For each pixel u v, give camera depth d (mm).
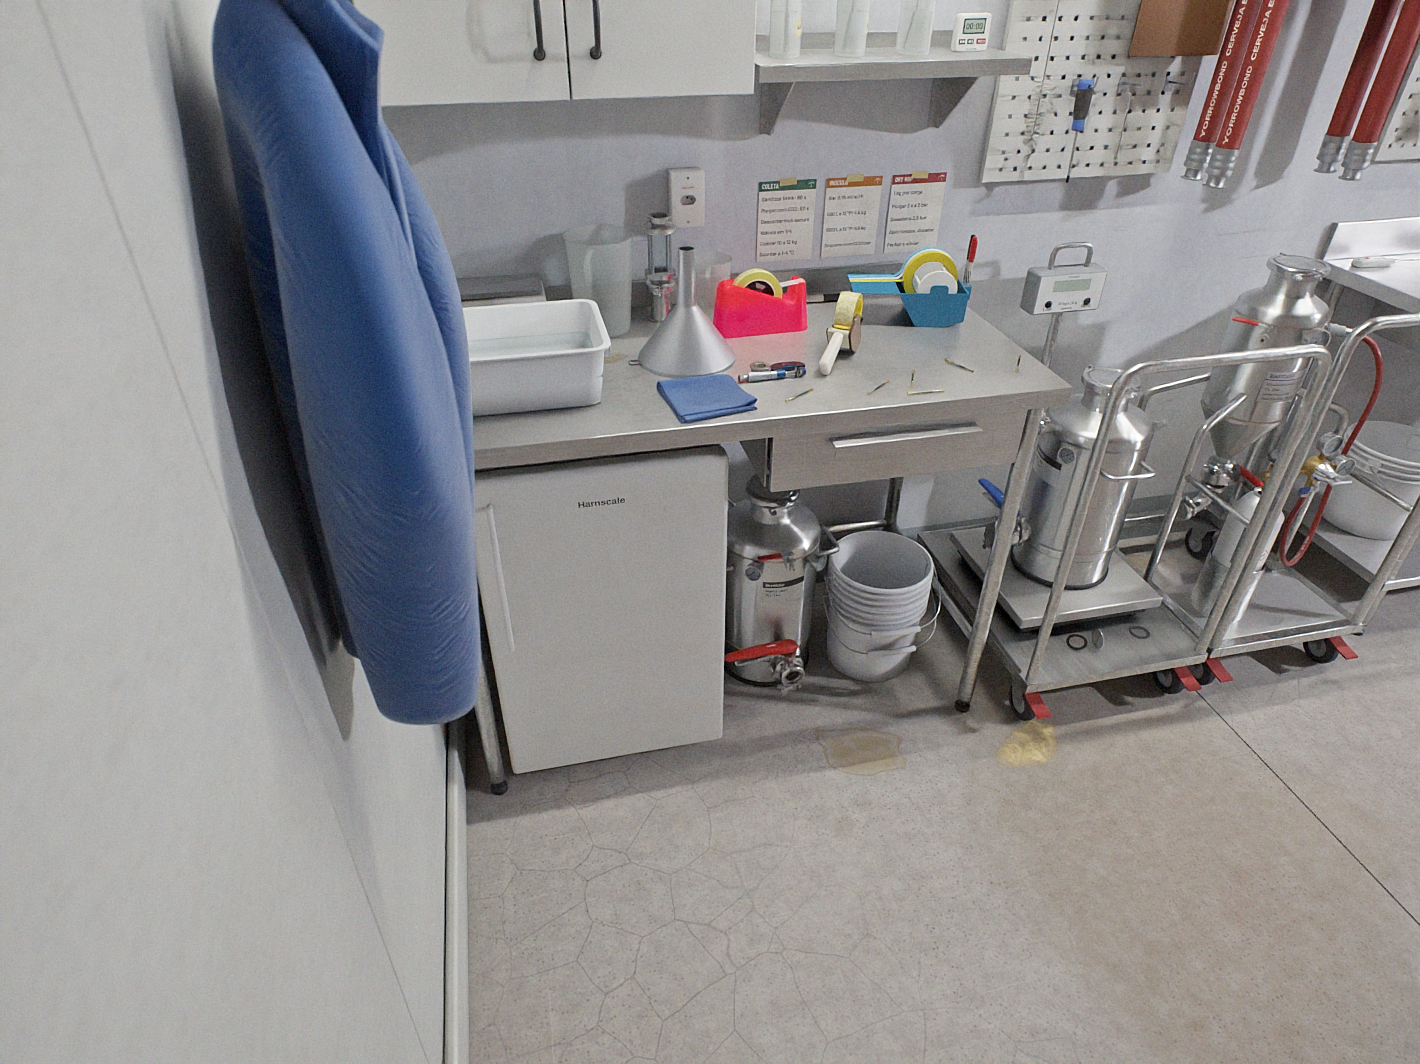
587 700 1951
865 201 2054
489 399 1577
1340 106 2123
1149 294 2379
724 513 1750
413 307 828
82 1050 445
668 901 1821
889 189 2052
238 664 738
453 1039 1461
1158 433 2667
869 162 2006
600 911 1802
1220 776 2094
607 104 1816
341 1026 899
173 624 619
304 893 835
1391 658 2433
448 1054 1441
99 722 503
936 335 1923
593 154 1864
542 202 1895
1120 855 1916
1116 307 2378
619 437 1550
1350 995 1668
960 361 1810
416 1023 1271
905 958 1723
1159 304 2404
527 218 1907
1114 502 2145
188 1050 560
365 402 786
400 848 1319
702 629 1910
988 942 1751
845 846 1931
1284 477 1949
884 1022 1623
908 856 1911
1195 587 2355
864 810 2009
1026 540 2310
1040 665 2093
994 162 2040
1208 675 2287
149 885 537
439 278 1096
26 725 434
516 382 1567
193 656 647
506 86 1490
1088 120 2034
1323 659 2382
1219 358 1692
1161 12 1892
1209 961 1721
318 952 854
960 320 1949
